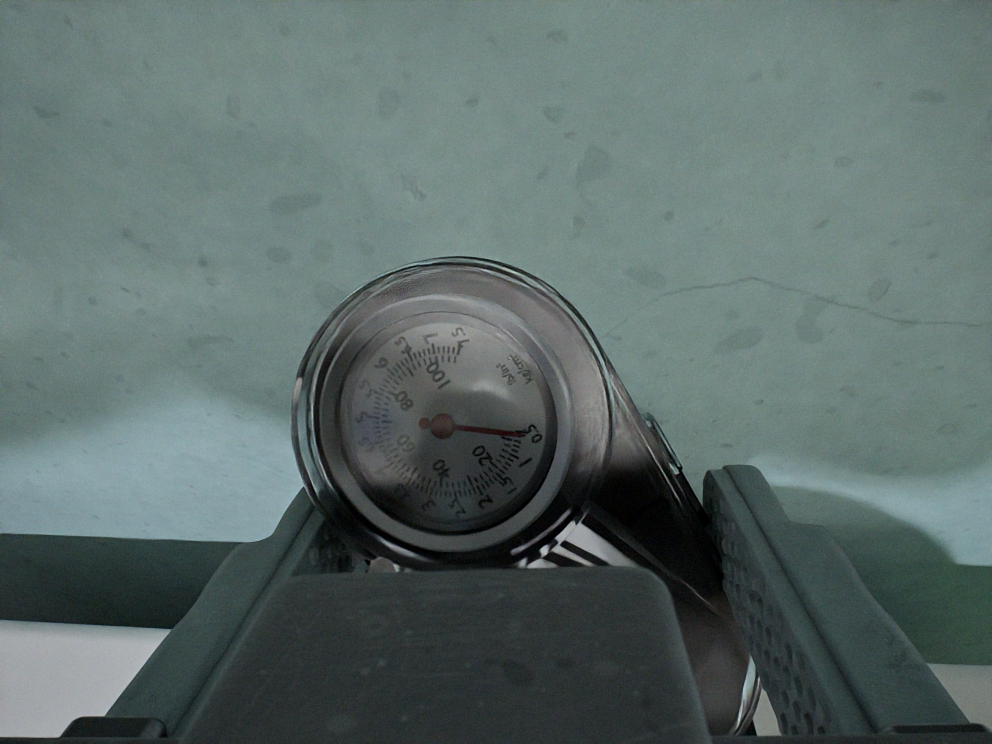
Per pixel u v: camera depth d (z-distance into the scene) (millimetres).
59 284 335
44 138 274
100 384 393
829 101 240
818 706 82
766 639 103
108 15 235
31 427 432
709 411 372
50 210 301
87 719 82
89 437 436
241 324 347
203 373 379
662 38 228
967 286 296
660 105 246
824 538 112
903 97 237
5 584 635
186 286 330
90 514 515
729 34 226
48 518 526
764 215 277
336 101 253
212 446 433
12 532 549
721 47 229
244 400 395
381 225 294
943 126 244
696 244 290
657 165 264
